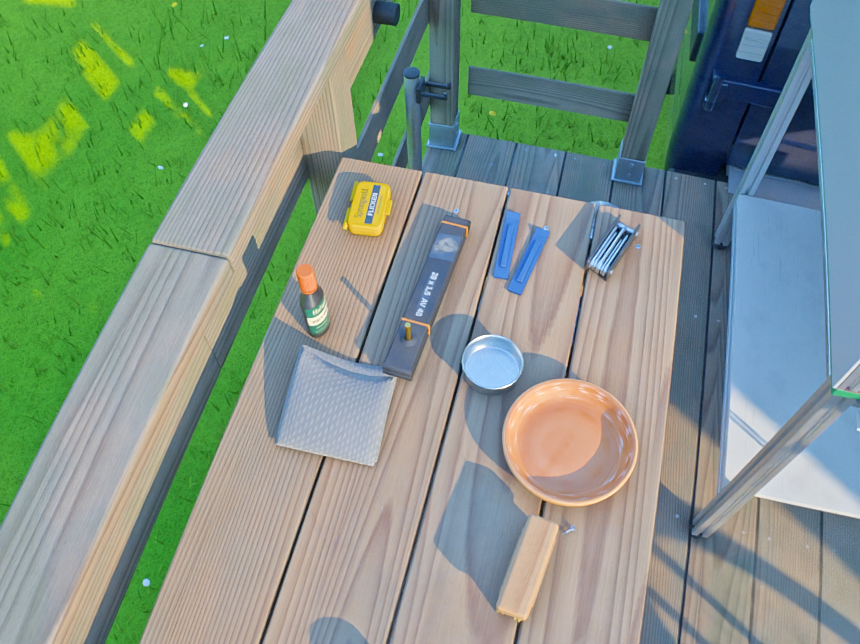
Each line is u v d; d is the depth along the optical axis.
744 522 1.639
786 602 1.542
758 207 1.825
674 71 2.634
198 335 0.770
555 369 0.954
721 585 1.567
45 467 0.681
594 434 0.896
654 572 1.587
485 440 0.905
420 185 1.122
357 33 1.349
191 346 0.759
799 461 1.472
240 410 0.930
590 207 1.095
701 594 1.558
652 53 1.794
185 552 0.836
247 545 0.840
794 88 1.551
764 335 1.630
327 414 0.894
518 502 0.863
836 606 1.532
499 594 0.774
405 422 0.919
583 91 2.034
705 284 1.983
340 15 1.028
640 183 2.168
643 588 0.807
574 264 1.041
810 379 1.570
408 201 1.105
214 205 0.846
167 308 0.773
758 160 1.744
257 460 0.895
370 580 0.818
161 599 0.808
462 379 0.949
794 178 2.161
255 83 0.955
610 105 2.049
